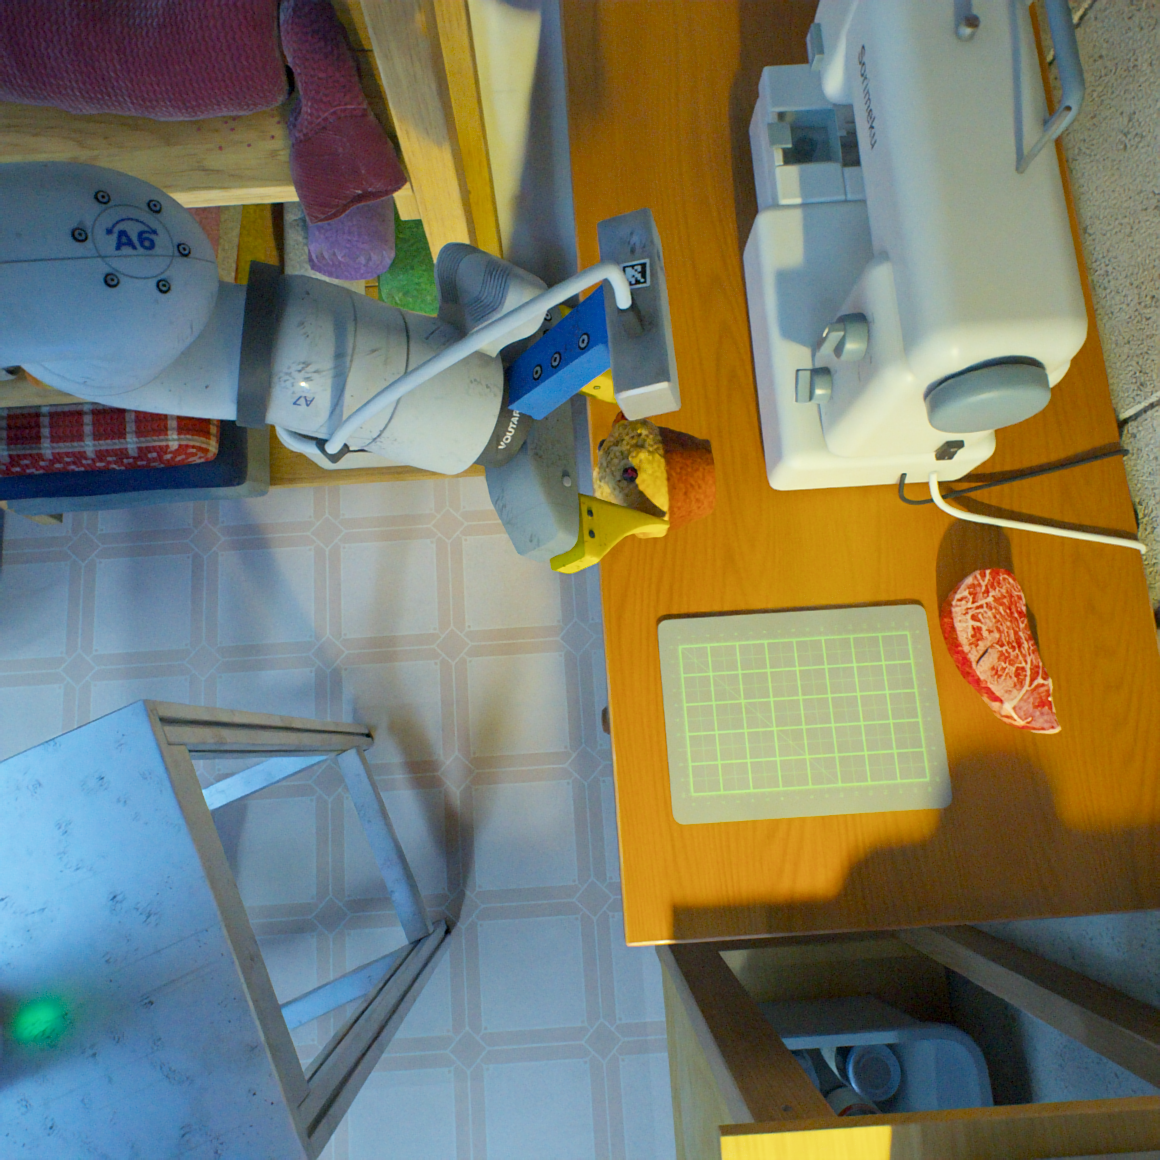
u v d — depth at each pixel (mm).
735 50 861
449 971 1403
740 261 817
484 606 1515
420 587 1521
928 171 526
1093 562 763
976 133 529
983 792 726
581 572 1527
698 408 790
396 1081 1372
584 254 819
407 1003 1026
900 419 600
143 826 681
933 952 1155
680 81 854
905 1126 578
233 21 622
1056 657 747
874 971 1272
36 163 289
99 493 1301
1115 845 718
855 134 747
